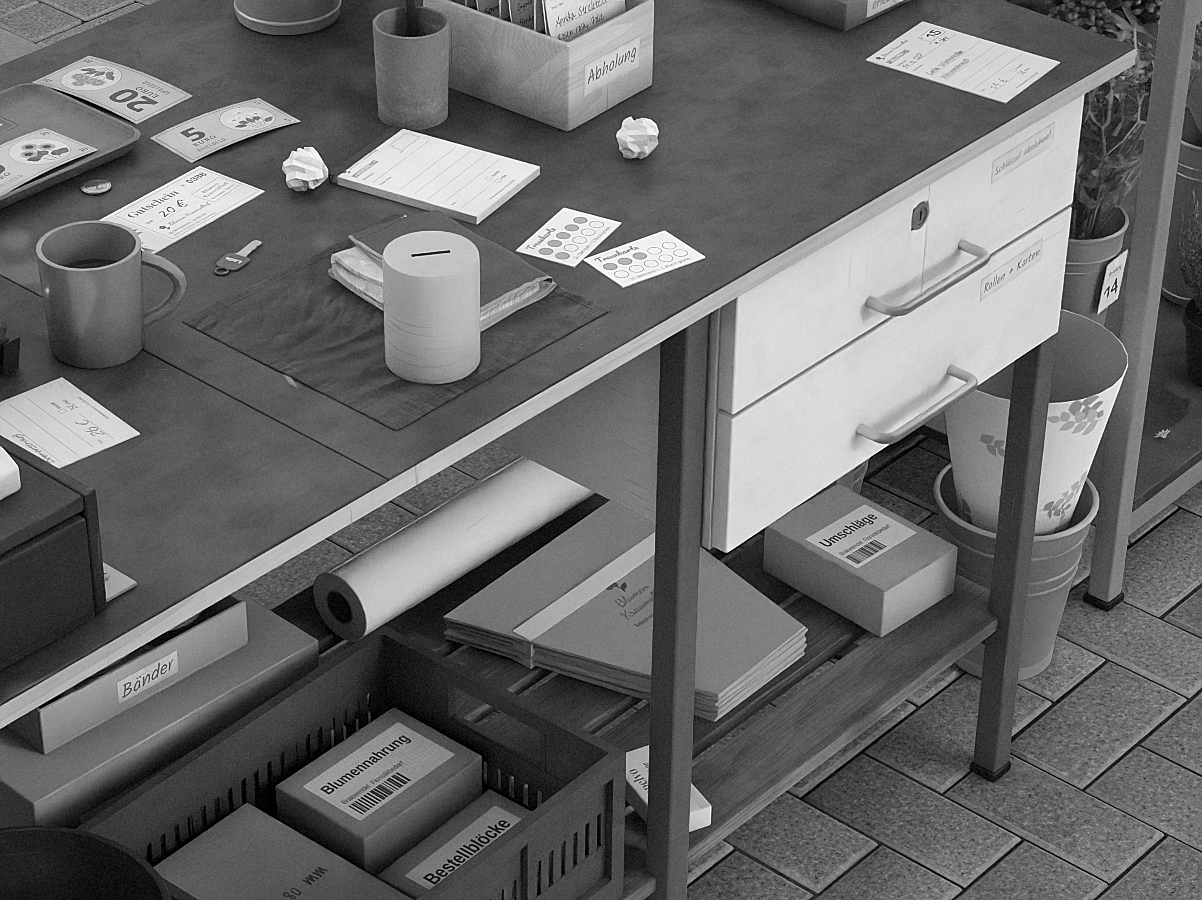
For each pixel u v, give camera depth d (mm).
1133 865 3196
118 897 2469
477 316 2305
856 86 2755
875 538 3203
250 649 2858
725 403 2556
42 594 1995
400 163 2599
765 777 2959
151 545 2126
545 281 2425
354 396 2294
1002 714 3252
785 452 2646
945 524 3371
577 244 2497
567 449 2720
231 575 2104
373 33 2645
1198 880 3170
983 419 3237
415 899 2700
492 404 2289
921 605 3186
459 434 2253
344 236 2506
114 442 2235
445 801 2802
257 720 2755
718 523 2625
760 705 3073
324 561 3636
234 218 2529
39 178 2570
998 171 2748
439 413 2277
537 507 3263
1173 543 3695
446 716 2855
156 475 2201
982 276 2800
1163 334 3838
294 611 3180
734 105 2719
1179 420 3666
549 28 2643
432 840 2765
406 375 2309
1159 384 3735
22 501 1991
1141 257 3319
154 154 2624
